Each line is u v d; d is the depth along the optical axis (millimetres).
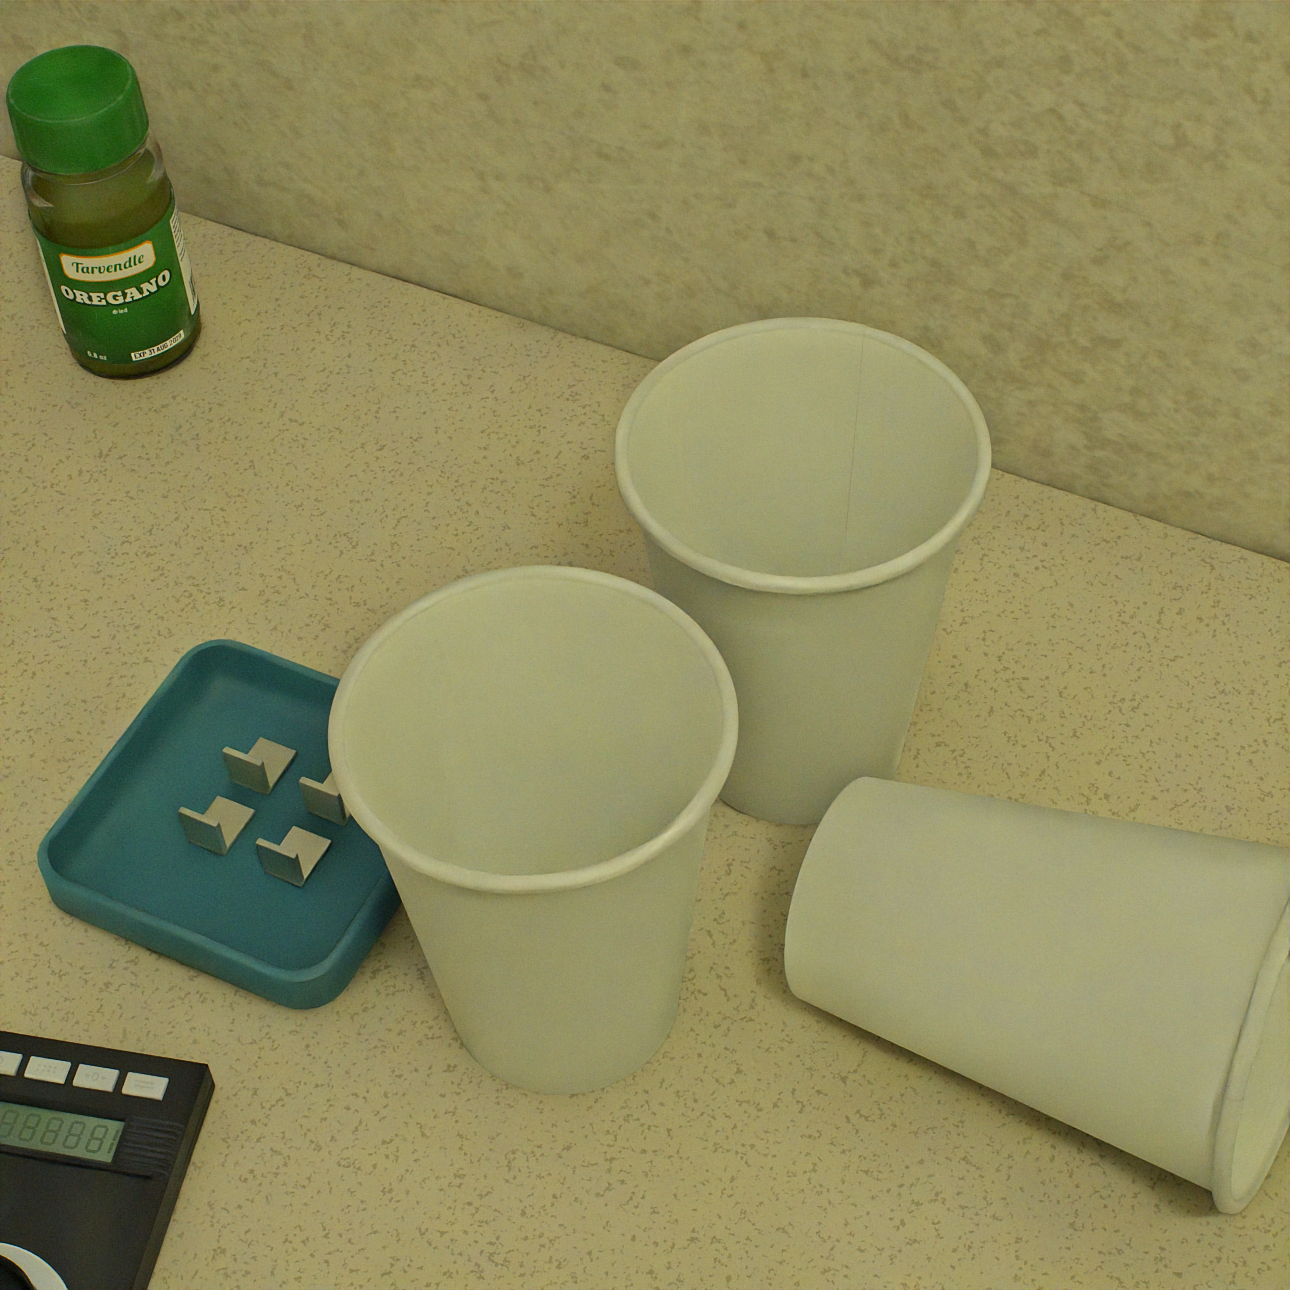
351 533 741
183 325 777
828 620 586
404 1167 610
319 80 759
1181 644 705
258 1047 633
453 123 746
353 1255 596
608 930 551
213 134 800
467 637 582
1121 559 725
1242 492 712
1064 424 724
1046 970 562
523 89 723
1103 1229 594
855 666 607
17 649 717
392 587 727
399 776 588
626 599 572
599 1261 593
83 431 771
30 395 782
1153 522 734
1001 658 703
